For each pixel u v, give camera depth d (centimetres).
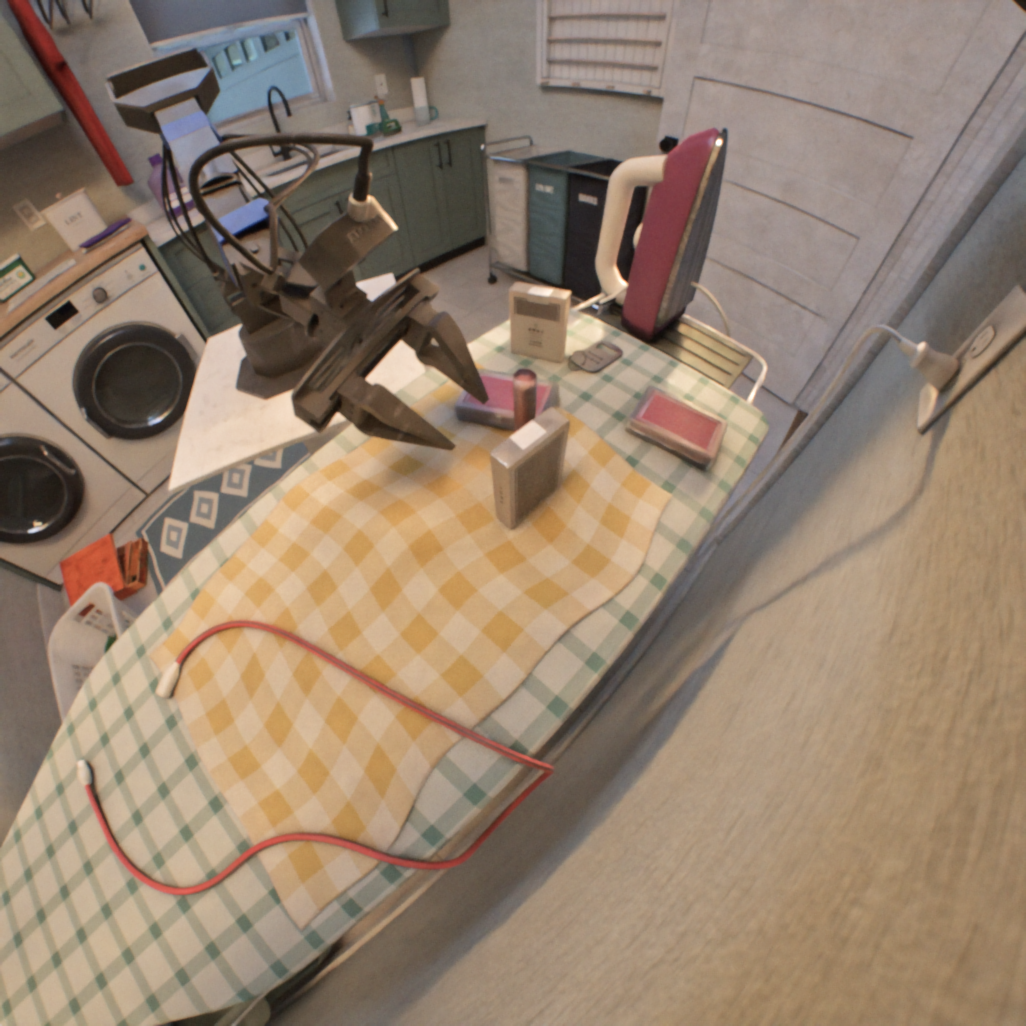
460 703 28.7
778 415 161.5
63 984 14.8
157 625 32.0
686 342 51.1
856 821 9.8
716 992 8.5
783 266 122.2
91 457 119.8
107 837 21.4
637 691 71.6
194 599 33.3
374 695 29.0
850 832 9.7
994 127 45.6
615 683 99.0
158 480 153.7
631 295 47.4
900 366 35.0
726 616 51.6
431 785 25.9
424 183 178.5
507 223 179.1
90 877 19.8
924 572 15.1
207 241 122.8
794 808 13.5
